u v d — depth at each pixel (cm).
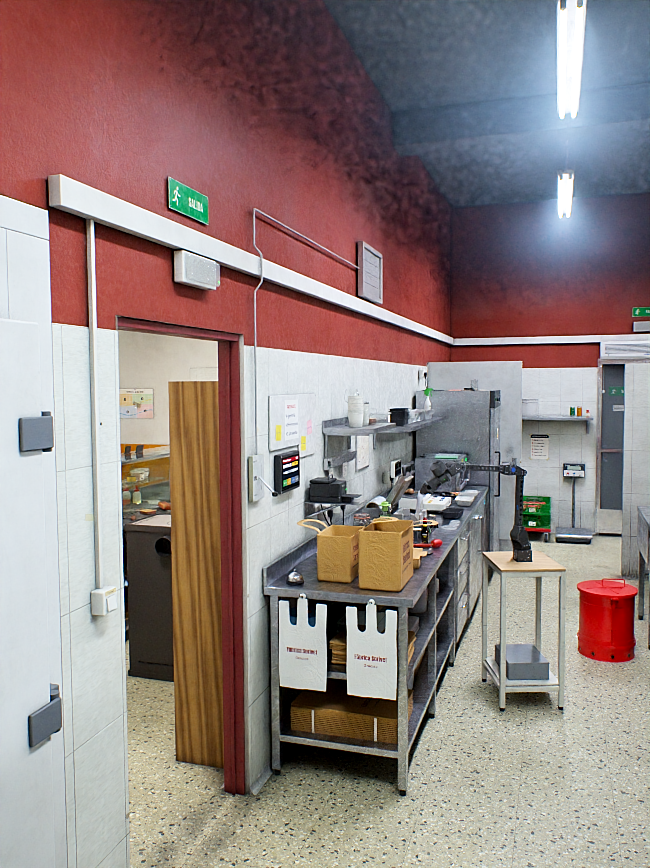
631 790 330.4
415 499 528.4
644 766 350.9
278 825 305.9
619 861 281.6
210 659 349.5
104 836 222.9
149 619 457.1
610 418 875.3
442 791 330.5
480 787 333.6
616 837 296.4
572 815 311.6
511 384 735.7
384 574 330.8
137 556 457.0
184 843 294.3
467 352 914.3
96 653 217.7
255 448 330.3
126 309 231.8
